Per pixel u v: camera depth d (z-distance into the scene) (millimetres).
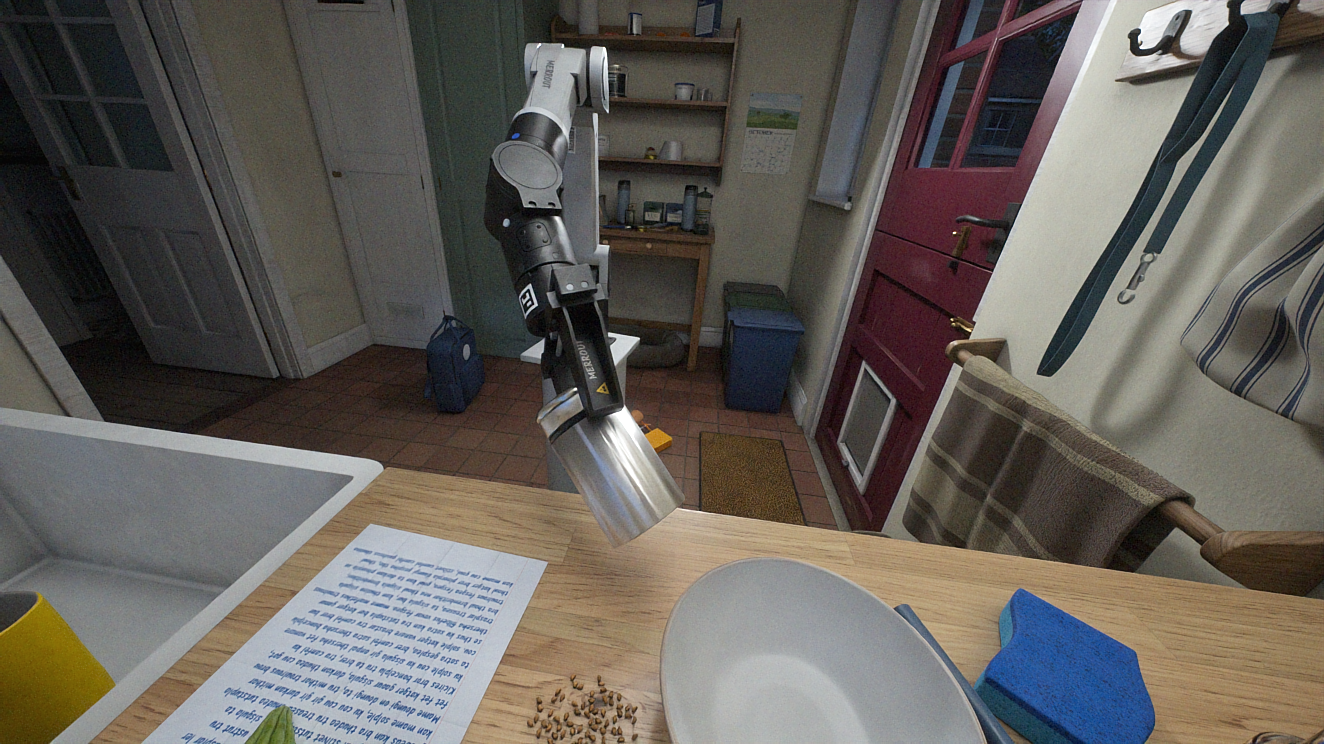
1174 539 540
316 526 382
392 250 2594
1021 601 310
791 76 2411
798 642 285
